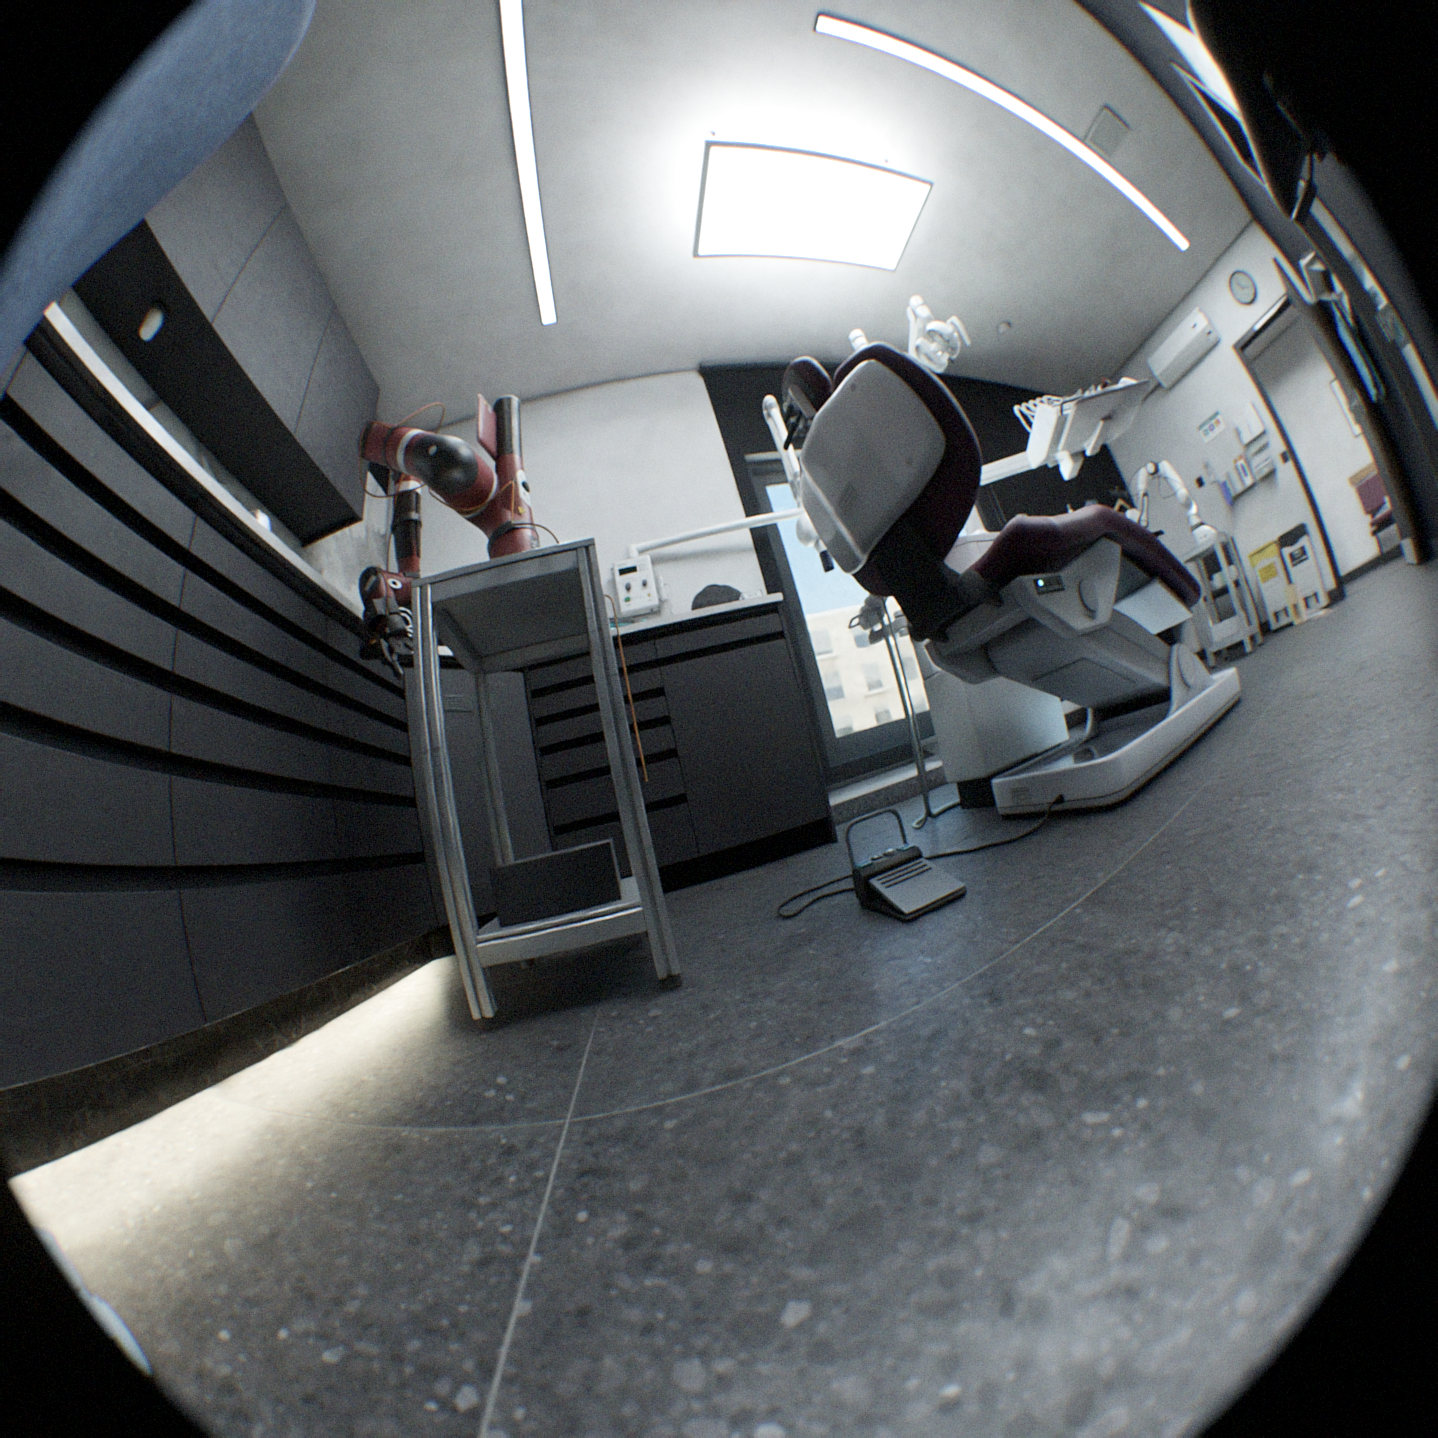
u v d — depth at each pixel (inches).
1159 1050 7.33
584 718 71.12
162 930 12.46
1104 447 132.31
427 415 95.22
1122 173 38.78
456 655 41.29
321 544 65.39
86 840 8.16
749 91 42.65
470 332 79.01
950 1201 7.15
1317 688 18.92
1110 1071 8.07
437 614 33.37
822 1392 3.28
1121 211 49.87
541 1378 3.87
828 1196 8.98
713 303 91.13
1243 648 79.81
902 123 46.94
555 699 71.15
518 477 42.58
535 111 39.27
